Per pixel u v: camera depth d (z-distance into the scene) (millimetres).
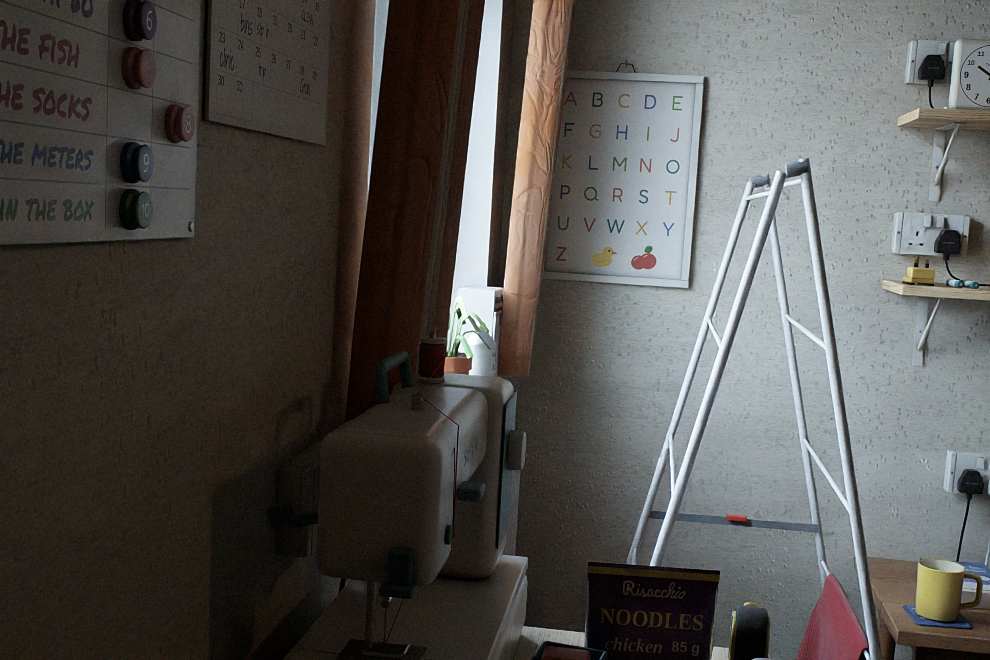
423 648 970
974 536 2428
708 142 2422
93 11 661
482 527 1137
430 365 1139
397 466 868
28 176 606
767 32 2381
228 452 949
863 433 2439
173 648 864
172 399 829
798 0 2366
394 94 1195
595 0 2424
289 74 1016
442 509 887
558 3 2245
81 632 717
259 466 1028
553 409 2530
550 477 2547
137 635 799
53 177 631
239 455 975
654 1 2407
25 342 629
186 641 888
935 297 2245
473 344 2169
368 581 924
